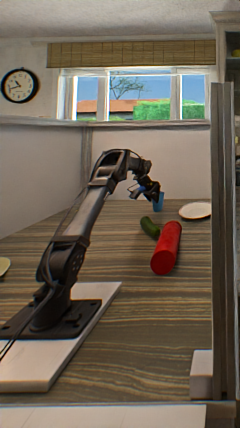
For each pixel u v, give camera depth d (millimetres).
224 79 1609
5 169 760
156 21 1721
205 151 1178
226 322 292
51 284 380
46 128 931
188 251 643
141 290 486
